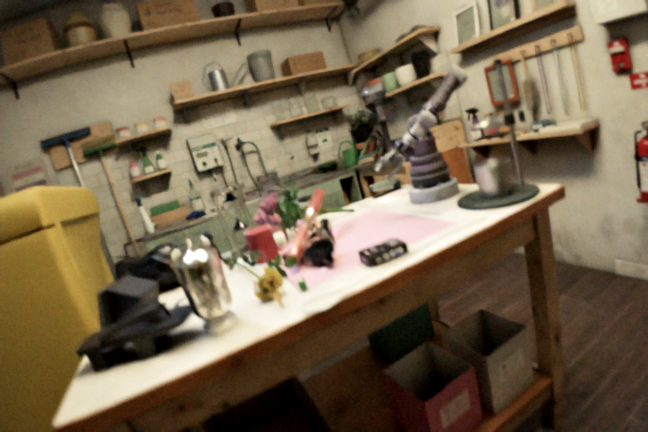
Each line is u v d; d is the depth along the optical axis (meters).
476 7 2.041
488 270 2.363
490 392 0.958
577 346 1.418
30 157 2.476
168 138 2.907
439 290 0.796
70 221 1.187
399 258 0.743
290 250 0.852
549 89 1.848
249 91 3.074
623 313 1.497
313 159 3.459
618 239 1.759
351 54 3.484
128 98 2.749
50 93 2.498
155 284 0.822
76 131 2.540
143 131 2.678
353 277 0.714
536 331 1.034
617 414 1.025
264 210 1.125
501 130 2.132
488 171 0.909
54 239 0.974
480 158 2.488
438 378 1.098
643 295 1.554
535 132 1.847
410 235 0.868
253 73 3.029
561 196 0.896
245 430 1.193
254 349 0.576
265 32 3.173
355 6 2.920
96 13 2.578
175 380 0.525
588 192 1.843
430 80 2.460
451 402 0.884
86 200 1.410
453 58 2.382
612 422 1.005
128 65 2.725
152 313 0.620
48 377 0.970
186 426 0.581
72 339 0.996
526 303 1.859
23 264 0.933
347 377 1.349
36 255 0.946
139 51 2.750
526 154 2.135
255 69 2.980
